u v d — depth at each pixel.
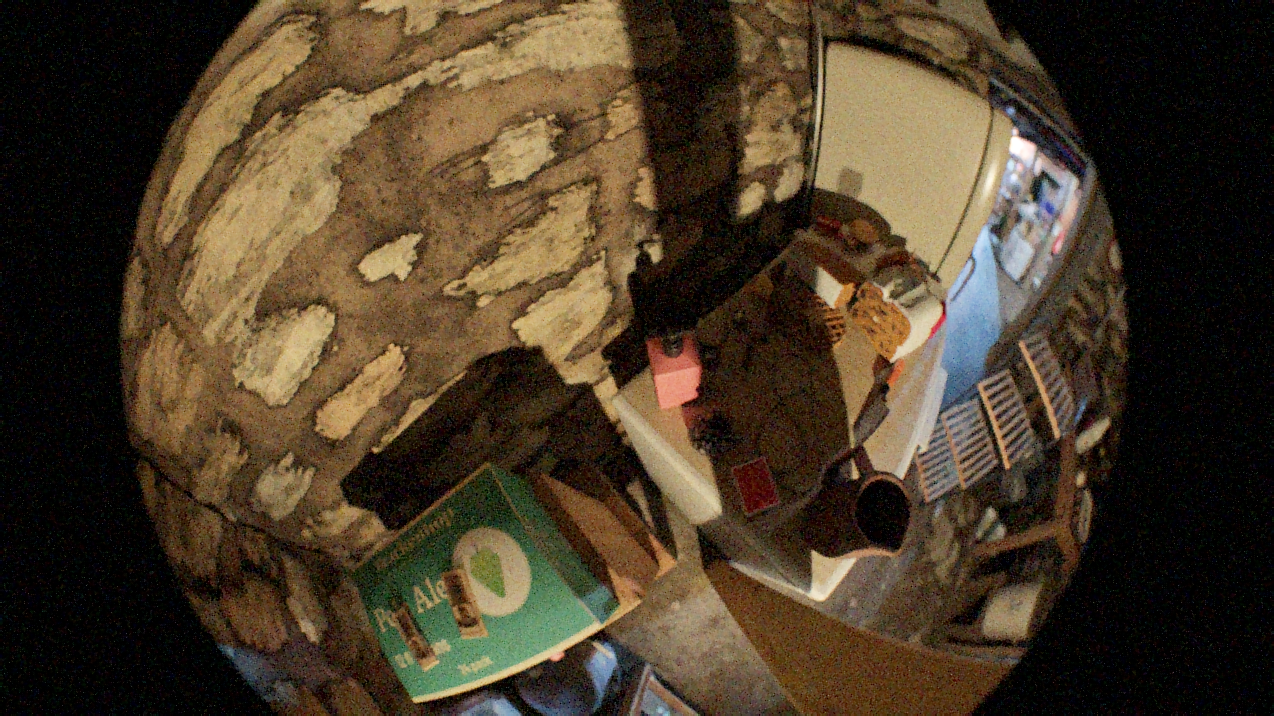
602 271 0.599
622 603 0.325
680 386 0.488
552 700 0.449
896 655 0.051
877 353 0.517
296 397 0.279
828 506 0.294
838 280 0.549
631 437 0.723
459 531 0.310
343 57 0.099
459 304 0.441
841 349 0.546
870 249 0.723
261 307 0.181
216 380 0.128
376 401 0.392
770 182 0.809
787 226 1.102
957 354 1.176
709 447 0.462
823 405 0.486
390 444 0.447
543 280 0.532
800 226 1.034
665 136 0.483
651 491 1.231
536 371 0.657
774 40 0.425
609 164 0.460
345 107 0.149
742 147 0.635
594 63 0.302
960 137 0.279
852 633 0.113
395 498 0.548
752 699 0.509
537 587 0.260
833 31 0.455
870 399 0.464
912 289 0.431
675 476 0.555
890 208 0.676
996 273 1.422
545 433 0.808
